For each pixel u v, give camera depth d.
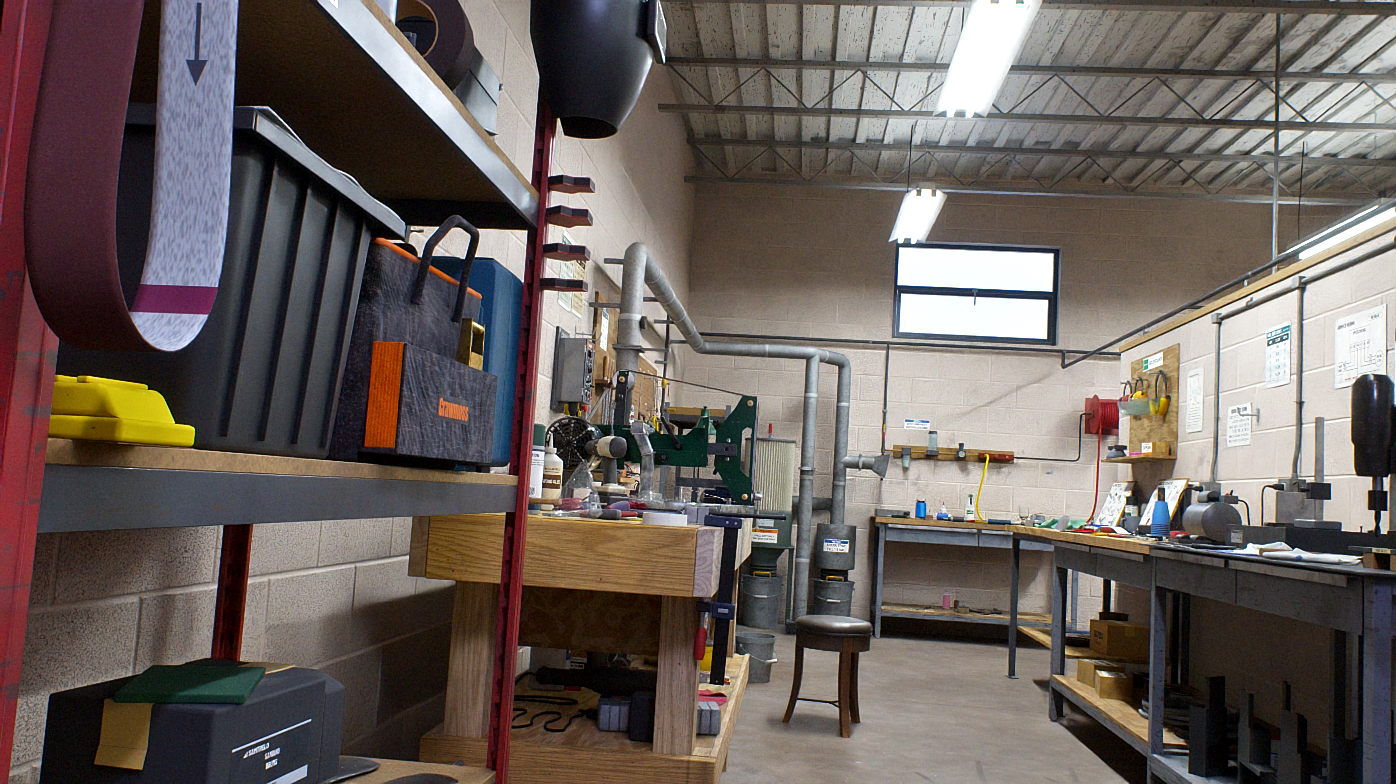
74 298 0.589
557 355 4.302
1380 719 2.239
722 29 6.361
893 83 7.017
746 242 8.934
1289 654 4.231
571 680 2.812
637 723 2.519
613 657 3.644
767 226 8.931
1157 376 5.871
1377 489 2.458
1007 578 8.497
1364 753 2.263
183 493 0.810
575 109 1.771
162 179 0.694
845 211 8.885
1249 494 4.689
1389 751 2.232
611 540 2.271
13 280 0.620
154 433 0.703
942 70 6.575
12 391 0.614
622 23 1.754
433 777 1.630
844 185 8.083
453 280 1.398
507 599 1.774
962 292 8.828
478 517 2.301
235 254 0.851
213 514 0.853
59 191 0.579
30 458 0.630
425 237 2.811
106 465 0.720
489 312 1.661
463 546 2.298
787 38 6.430
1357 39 5.934
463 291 1.409
